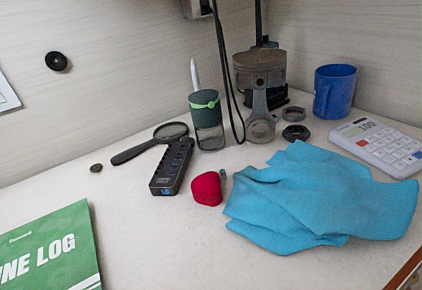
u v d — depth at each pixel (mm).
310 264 292
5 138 474
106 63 515
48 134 511
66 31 457
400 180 375
